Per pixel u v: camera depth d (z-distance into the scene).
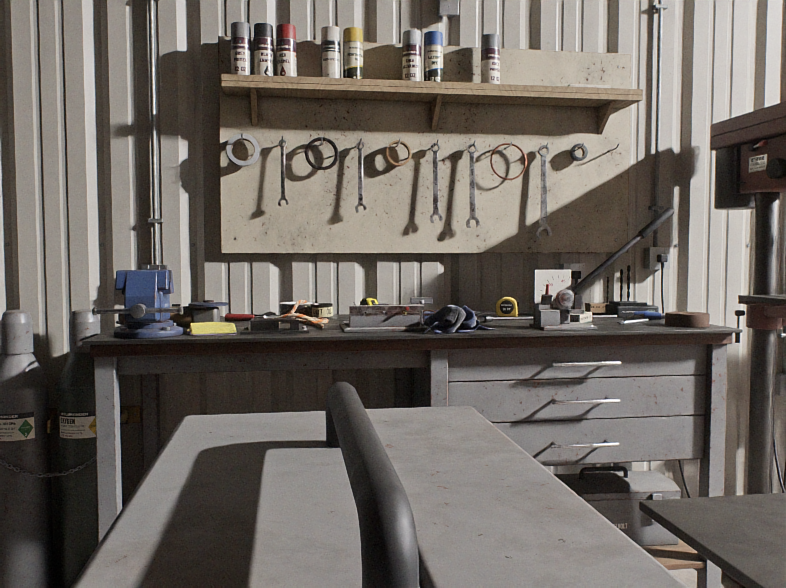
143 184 2.368
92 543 2.229
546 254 2.591
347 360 1.892
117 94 2.340
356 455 0.324
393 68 2.438
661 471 2.709
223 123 2.364
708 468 2.038
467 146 2.466
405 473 0.449
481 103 2.491
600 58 2.546
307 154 2.379
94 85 2.348
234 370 1.849
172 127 2.371
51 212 2.330
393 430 0.560
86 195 2.343
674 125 2.651
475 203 2.465
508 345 1.909
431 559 0.322
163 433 2.427
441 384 1.903
